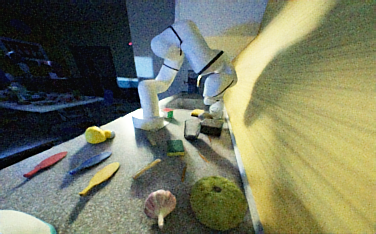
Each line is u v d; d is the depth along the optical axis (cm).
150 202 20.8
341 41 12.8
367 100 9.7
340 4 13.7
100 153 38.2
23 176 28.8
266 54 32.8
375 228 8.0
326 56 14.2
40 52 352.3
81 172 30.7
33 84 341.1
